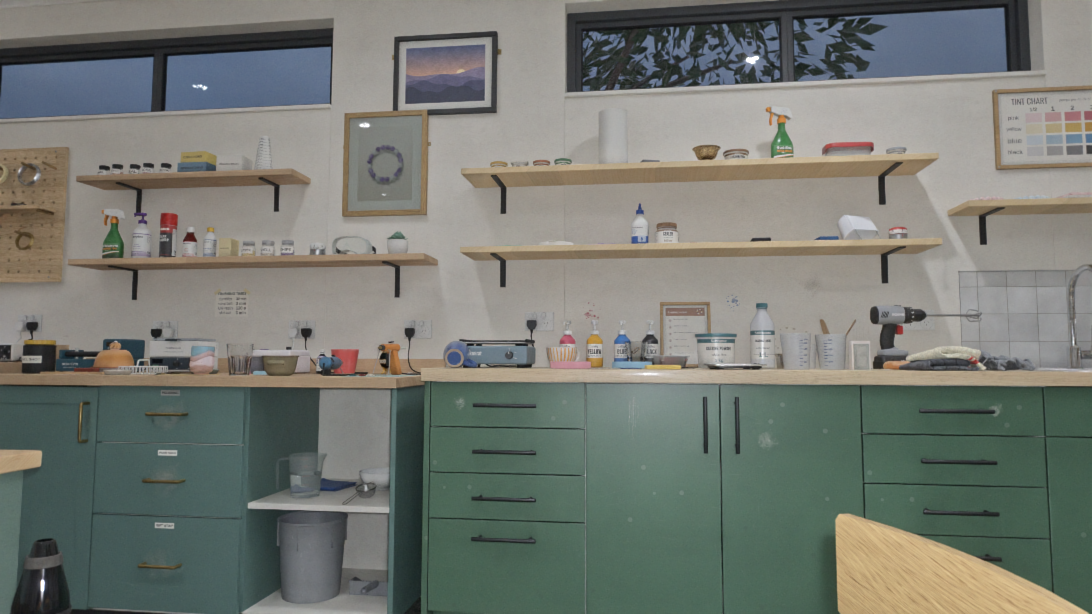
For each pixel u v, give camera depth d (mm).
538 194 2939
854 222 2626
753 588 2157
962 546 2088
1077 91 2682
